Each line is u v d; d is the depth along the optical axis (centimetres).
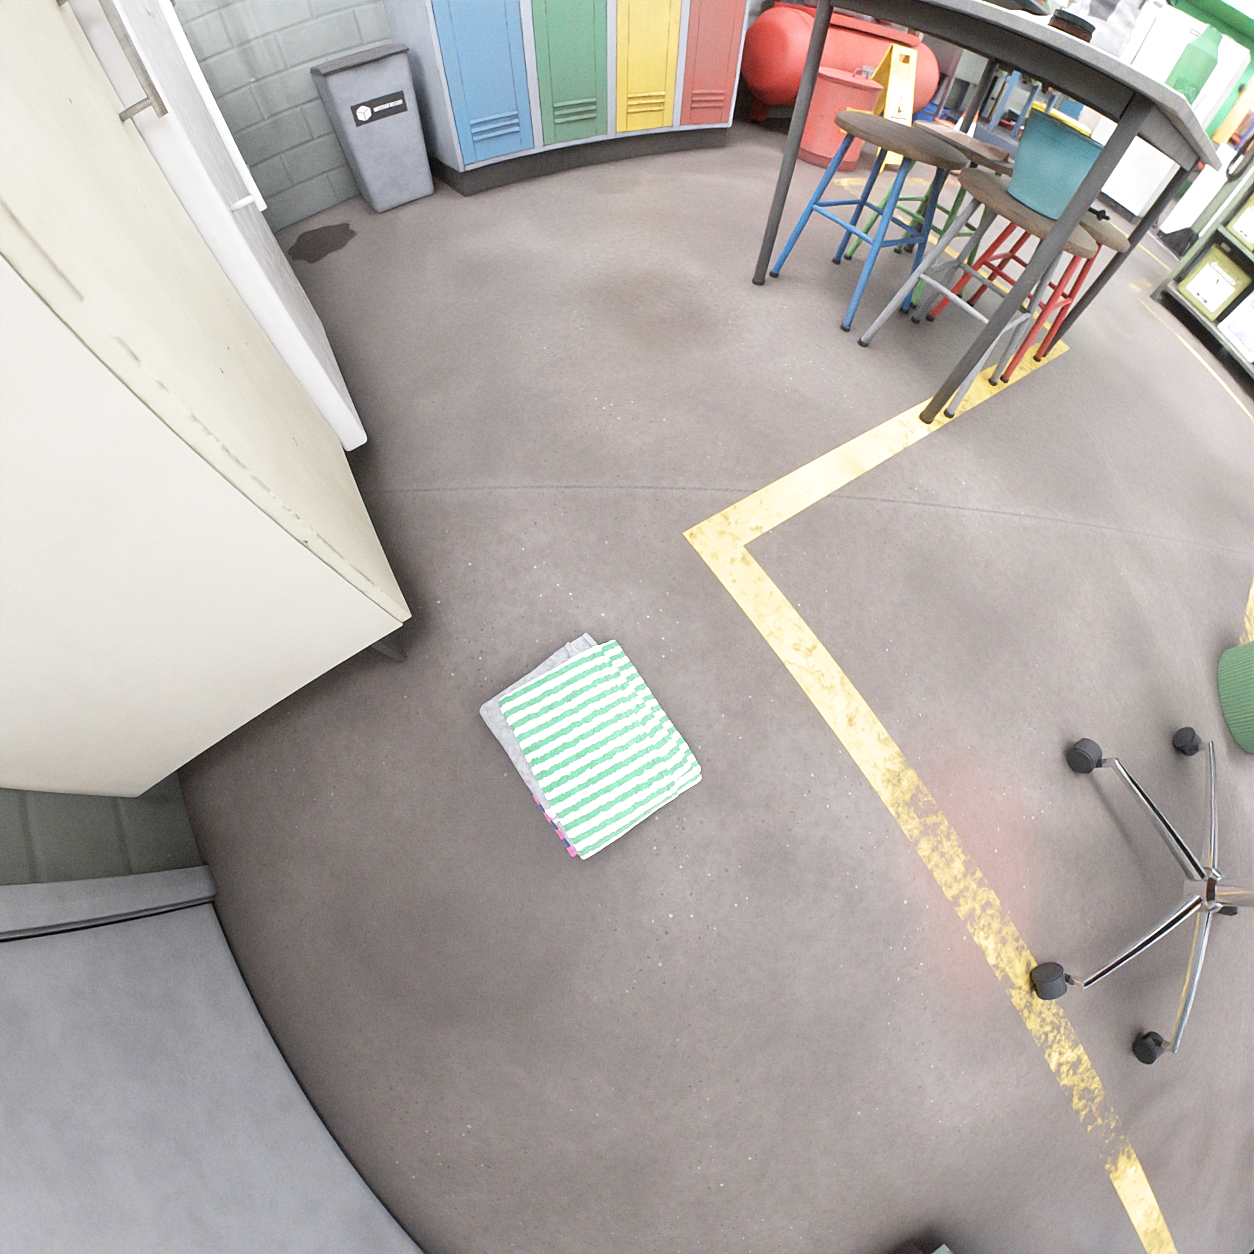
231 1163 24.5
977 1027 45.4
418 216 123.6
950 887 54.0
